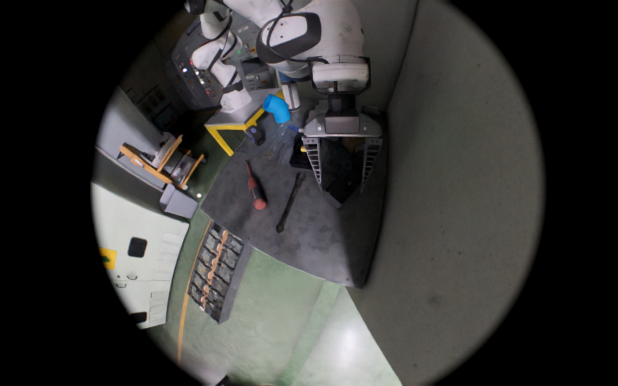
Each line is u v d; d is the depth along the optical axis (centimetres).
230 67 35.5
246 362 41.8
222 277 76.5
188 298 68.4
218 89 188.8
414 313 7.2
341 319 71.8
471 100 5.9
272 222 29.3
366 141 21.3
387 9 13.5
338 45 10.7
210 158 158.5
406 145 24.6
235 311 71.9
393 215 23.4
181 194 95.8
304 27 8.6
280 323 70.2
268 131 44.6
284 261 25.1
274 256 25.6
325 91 16.6
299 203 31.3
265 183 34.2
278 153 38.9
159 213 69.2
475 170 6.4
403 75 29.3
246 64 144.1
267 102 40.9
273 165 36.9
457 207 8.1
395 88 39.3
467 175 7.4
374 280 19.8
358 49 11.2
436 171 12.8
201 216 116.0
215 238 93.0
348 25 8.4
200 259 81.8
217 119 51.9
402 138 27.7
